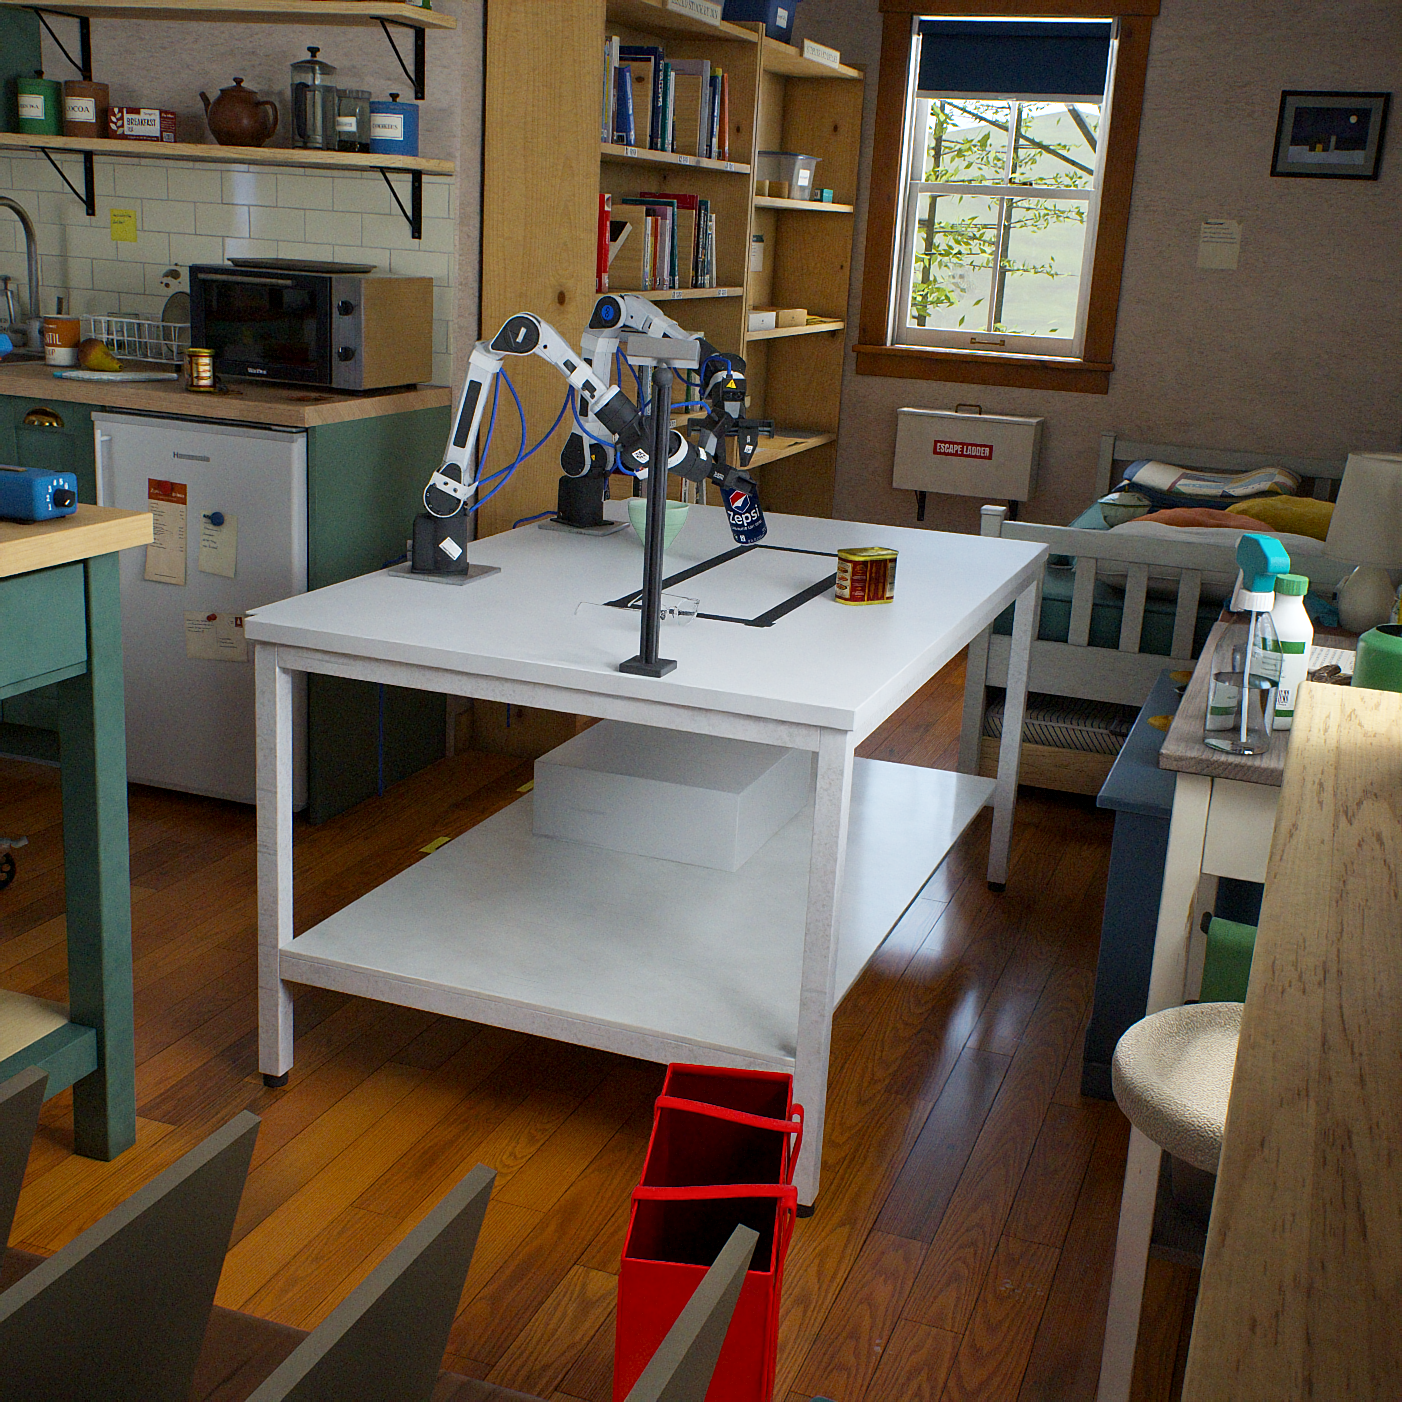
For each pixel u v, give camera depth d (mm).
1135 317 5753
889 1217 2426
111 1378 113
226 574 3683
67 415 3783
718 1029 2434
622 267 4365
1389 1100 449
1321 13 5374
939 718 4940
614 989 2541
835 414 6122
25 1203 2347
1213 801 1863
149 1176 2425
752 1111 2006
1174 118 5578
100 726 2296
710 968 2631
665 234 4452
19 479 2142
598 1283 2239
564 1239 2330
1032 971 3267
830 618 2714
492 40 3963
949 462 5897
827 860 2276
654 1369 94
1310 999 507
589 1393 2032
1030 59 5694
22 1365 101
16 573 2068
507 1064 2795
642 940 2719
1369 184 5433
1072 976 3256
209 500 3662
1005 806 3603
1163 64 5554
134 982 3010
